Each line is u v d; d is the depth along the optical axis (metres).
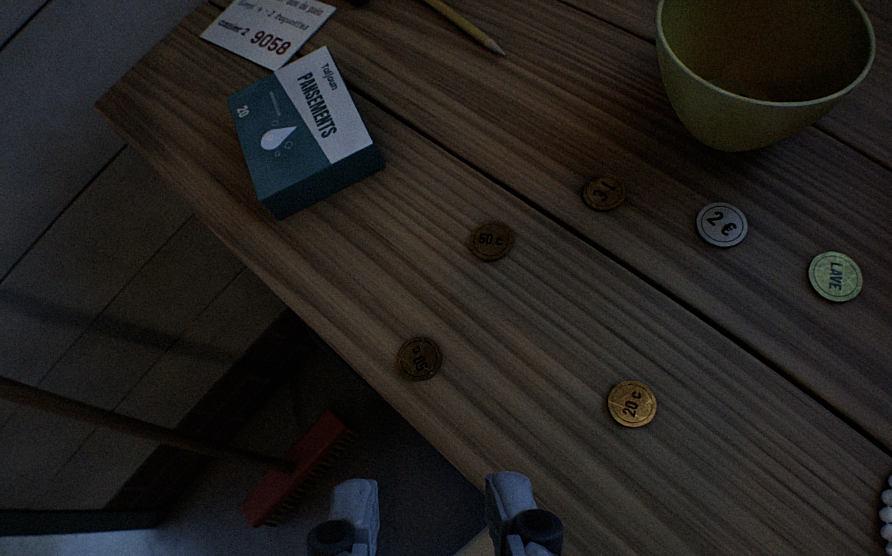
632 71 0.307
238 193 0.339
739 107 0.213
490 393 0.260
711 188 0.272
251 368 1.123
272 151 0.311
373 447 1.164
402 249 0.298
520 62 0.327
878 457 0.211
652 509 0.226
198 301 0.881
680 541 0.219
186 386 0.993
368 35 0.364
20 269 0.601
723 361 0.241
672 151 0.284
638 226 0.273
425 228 0.300
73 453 0.860
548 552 0.126
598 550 0.225
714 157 0.277
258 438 1.229
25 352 0.673
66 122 0.544
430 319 0.280
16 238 0.575
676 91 0.238
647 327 0.254
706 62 0.283
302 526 1.136
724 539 0.215
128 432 0.723
